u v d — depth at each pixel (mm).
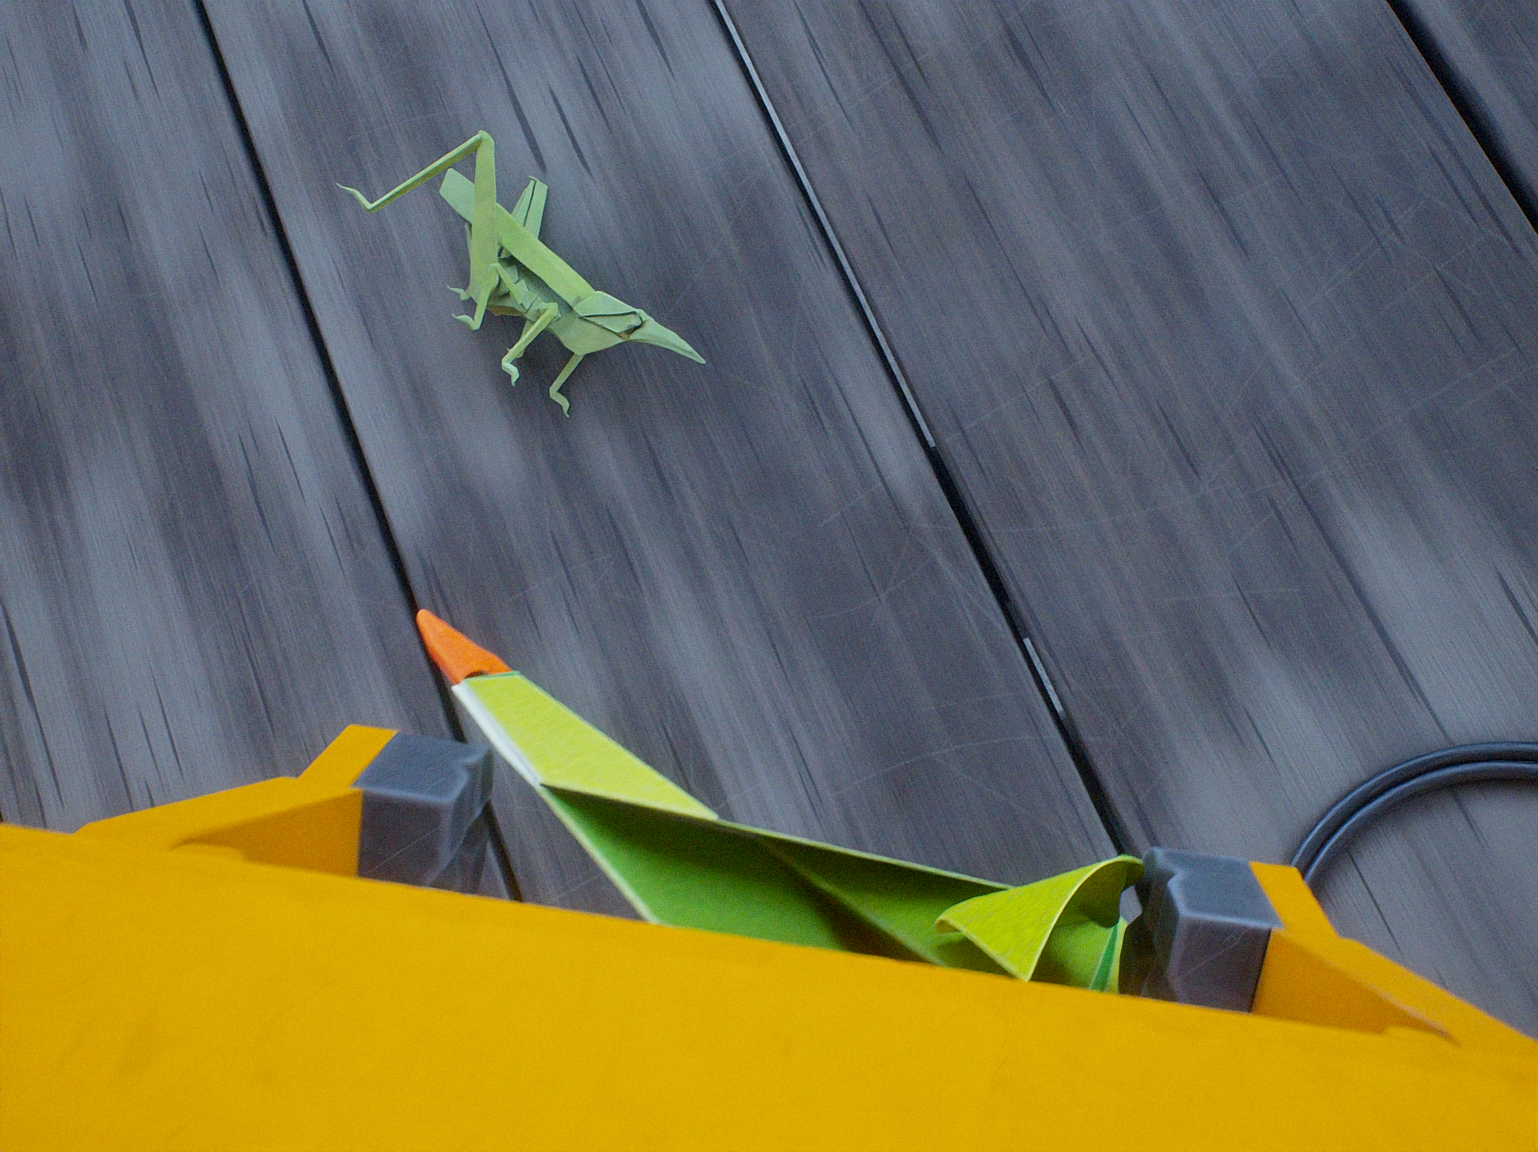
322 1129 76
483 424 510
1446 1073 96
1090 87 466
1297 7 451
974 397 460
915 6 488
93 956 88
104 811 528
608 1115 81
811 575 465
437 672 507
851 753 452
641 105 513
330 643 512
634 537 486
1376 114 438
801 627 463
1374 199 434
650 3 519
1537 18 430
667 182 505
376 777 138
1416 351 424
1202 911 136
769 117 523
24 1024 81
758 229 491
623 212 508
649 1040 88
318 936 93
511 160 525
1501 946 392
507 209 522
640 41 517
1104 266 455
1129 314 450
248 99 564
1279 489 428
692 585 477
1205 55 457
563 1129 79
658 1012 90
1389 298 428
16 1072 77
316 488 525
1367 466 422
